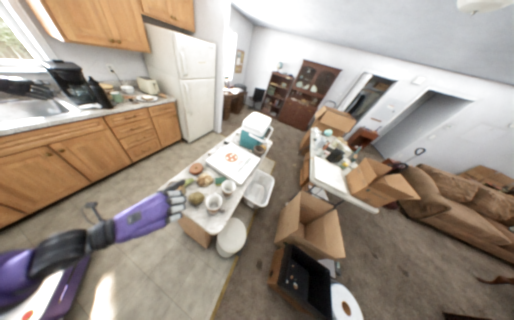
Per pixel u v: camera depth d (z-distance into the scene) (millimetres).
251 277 1159
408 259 1641
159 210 427
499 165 2968
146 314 883
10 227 1050
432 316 1244
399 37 1856
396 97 3128
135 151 1635
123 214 401
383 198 1153
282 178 2268
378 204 1207
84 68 1307
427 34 1572
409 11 1271
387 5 1280
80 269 887
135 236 391
